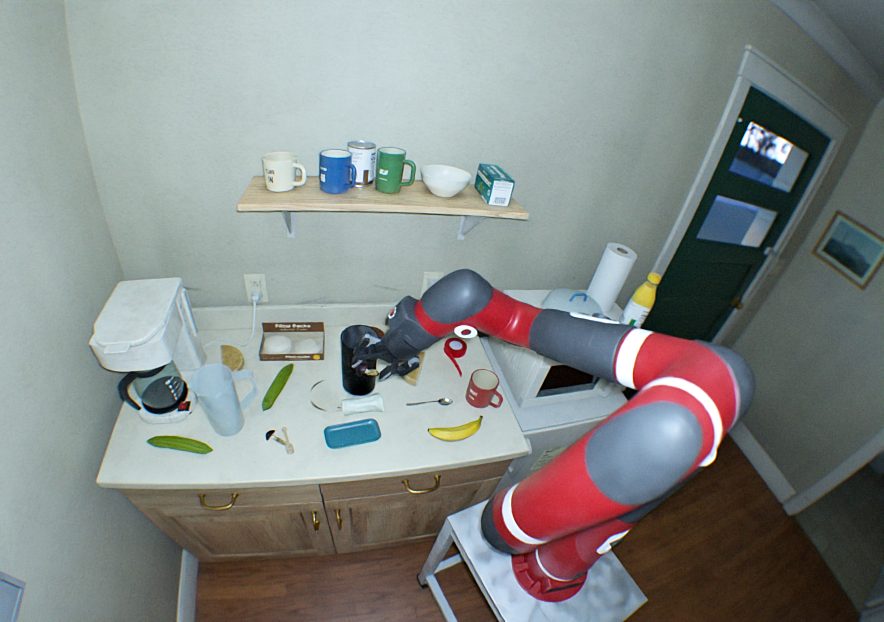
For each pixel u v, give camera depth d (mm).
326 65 810
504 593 772
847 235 1557
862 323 1503
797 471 1828
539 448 1274
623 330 516
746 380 364
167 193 884
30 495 490
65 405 660
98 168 770
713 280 1818
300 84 822
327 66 812
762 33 954
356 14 748
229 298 1155
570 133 1093
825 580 1436
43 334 602
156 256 985
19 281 527
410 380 1141
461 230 1226
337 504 1033
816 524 1757
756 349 2196
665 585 1472
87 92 646
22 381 524
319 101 864
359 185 955
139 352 700
